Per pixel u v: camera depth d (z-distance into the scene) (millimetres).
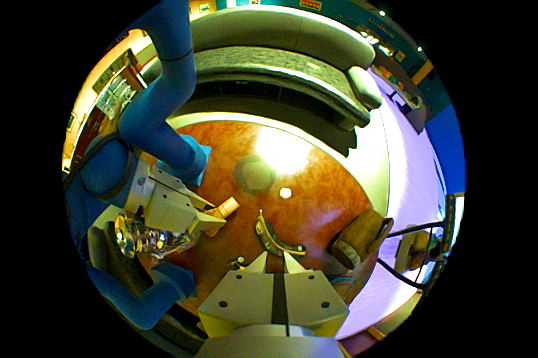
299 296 60
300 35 552
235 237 325
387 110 1349
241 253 314
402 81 1449
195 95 1038
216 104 1056
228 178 363
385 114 1293
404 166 1072
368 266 304
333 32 405
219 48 735
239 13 374
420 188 1029
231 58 670
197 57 684
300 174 378
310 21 384
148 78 537
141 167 106
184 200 169
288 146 398
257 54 702
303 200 360
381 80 1838
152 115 127
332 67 734
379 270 720
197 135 391
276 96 1064
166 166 284
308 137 1016
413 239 416
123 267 274
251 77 721
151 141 158
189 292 222
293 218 347
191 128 397
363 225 257
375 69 1182
